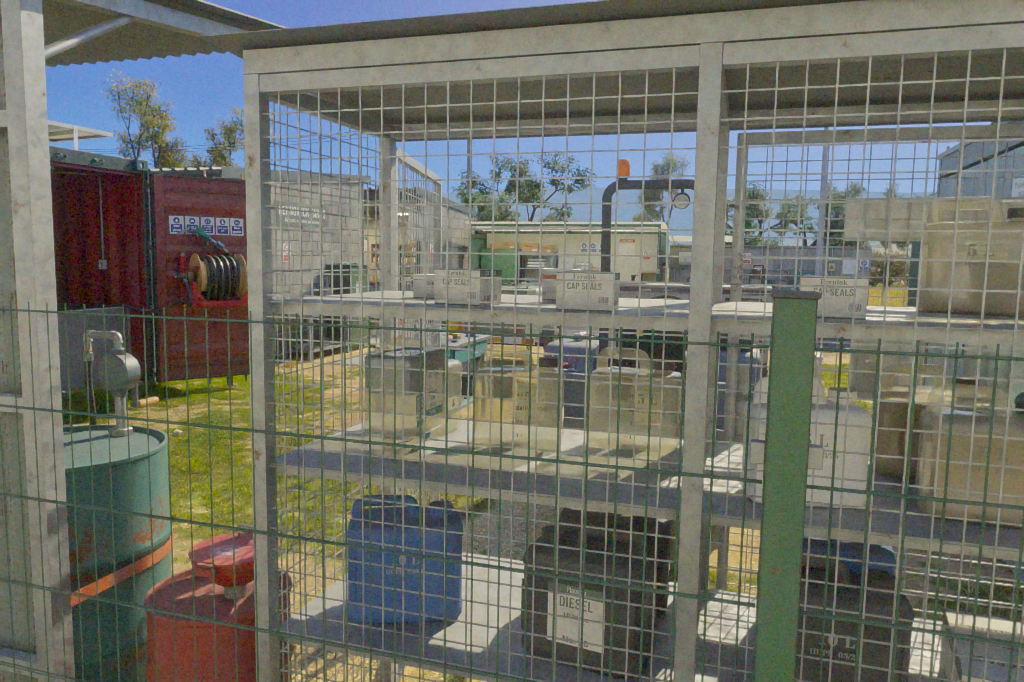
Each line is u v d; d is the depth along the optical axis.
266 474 1.730
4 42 1.757
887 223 1.903
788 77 1.701
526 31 1.444
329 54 1.575
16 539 1.968
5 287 1.898
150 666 2.009
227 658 1.956
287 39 1.574
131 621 2.257
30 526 1.884
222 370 8.803
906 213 1.895
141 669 2.300
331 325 1.347
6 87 1.769
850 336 1.360
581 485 1.611
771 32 1.313
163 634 1.950
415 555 1.342
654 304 1.806
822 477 1.370
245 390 8.663
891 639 1.359
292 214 11.348
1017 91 1.741
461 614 1.900
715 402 1.158
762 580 1.135
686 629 1.463
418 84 1.538
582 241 17.633
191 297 7.952
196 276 8.163
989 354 1.862
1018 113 1.755
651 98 1.909
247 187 1.668
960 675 1.427
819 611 1.472
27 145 1.768
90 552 2.148
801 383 1.090
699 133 1.366
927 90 1.758
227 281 8.277
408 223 2.627
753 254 16.520
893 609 1.353
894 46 1.259
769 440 1.112
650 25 1.373
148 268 8.252
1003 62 1.219
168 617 1.942
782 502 1.115
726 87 1.658
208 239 8.457
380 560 1.818
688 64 1.362
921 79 1.680
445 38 1.495
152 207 8.137
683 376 1.169
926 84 1.714
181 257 8.303
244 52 1.637
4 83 1.848
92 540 2.148
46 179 1.819
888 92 1.785
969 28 1.224
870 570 1.542
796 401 1.095
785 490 1.112
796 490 1.107
